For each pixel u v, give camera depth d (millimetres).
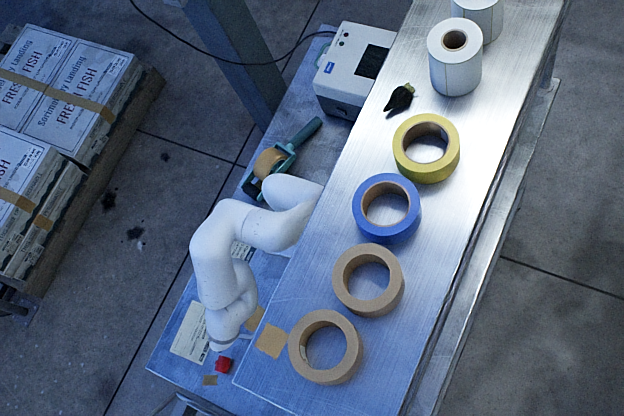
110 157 2932
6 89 2981
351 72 1612
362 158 1098
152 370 1630
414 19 1177
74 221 2856
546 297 2290
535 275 2328
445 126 1027
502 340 2273
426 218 1028
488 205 1164
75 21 3441
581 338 2209
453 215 1018
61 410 2610
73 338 2720
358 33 1651
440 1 1177
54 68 2952
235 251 1694
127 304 2715
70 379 2652
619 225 2318
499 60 1100
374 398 944
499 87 1081
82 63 2918
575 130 2494
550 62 1526
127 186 2945
